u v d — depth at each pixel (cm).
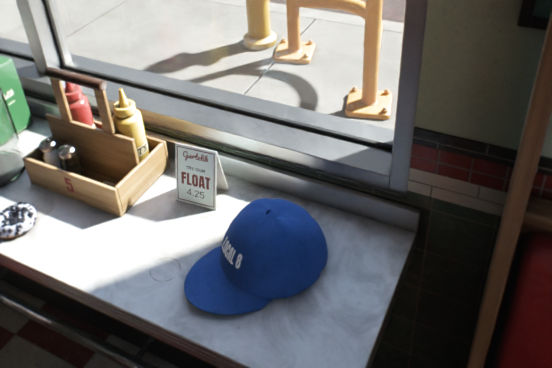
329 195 110.4
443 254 106.8
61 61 144.6
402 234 105.0
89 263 103.6
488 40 82.0
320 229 101.2
